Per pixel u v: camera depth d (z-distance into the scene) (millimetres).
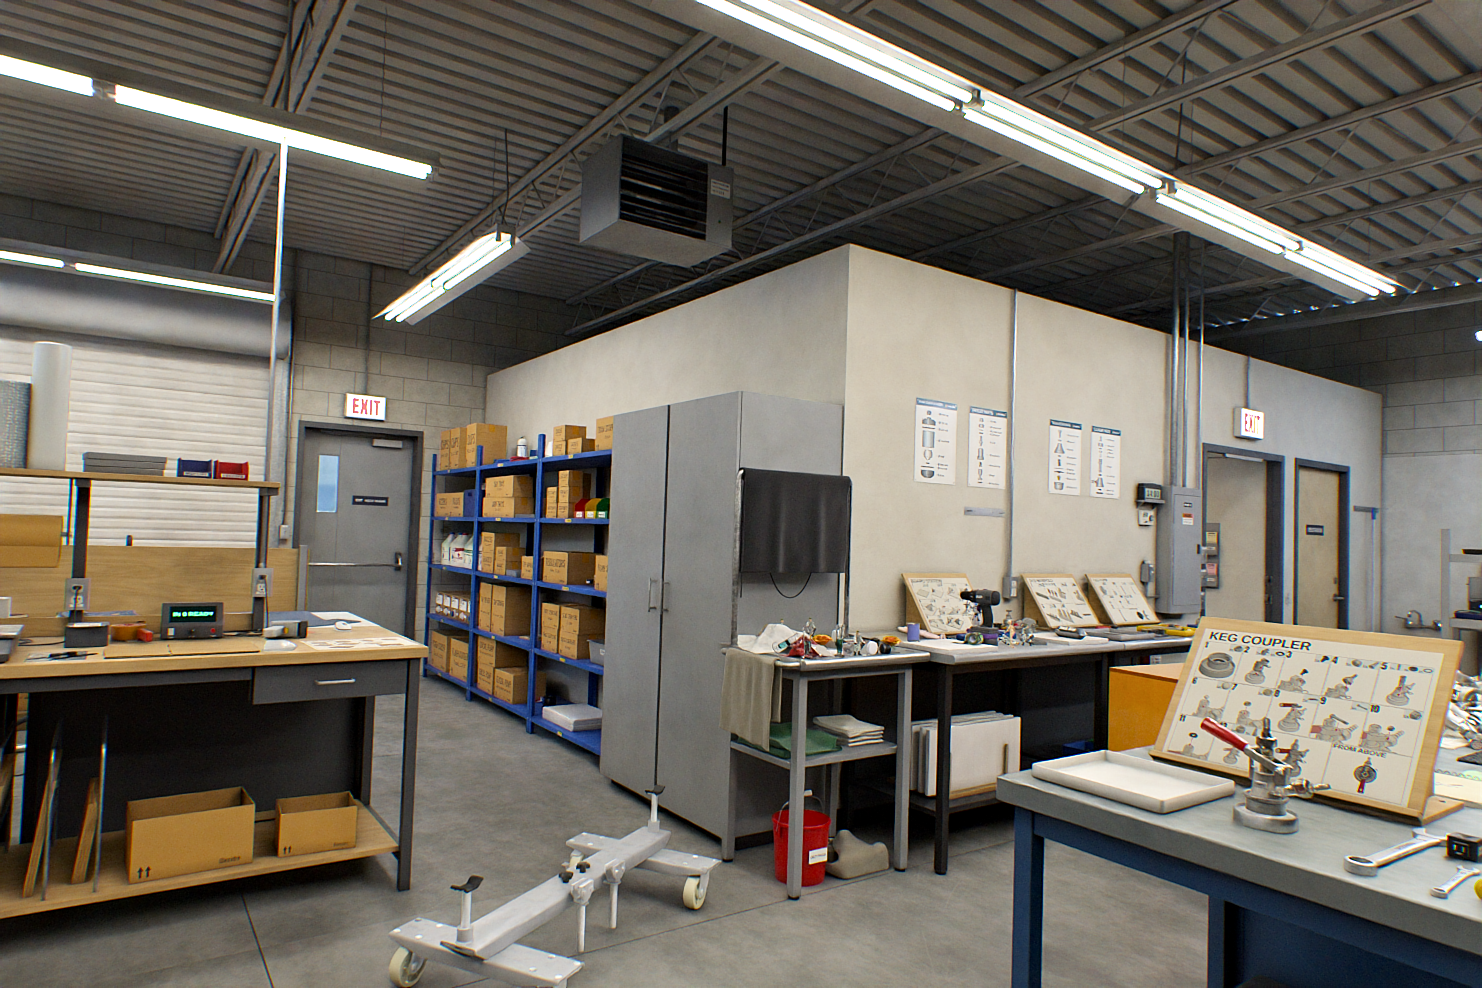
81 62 3233
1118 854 1513
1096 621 4962
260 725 3717
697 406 4128
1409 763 1512
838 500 4018
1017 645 4014
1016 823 1677
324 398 7526
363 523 7838
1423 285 7415
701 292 8347
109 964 2692
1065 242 6628
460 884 3377
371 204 6317
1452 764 1905
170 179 5972
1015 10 3759
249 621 3638
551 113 4835
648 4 3803
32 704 3273
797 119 4810
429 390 8025
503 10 3883
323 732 3854
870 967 2832
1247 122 4675
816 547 3923
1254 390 6454
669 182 4149
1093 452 5314
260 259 7262
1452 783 1711
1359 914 1196
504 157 5434
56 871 2976
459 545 7541
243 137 3677
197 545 6941
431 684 7540
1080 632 4156
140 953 2766
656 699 4305
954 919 3212
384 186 6002
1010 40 3985
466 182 5868
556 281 8154
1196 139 4889
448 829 3980
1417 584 7480
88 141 5445
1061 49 4106
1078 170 3754
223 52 4313
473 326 8260
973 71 4258
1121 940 3086
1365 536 7524
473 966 2499
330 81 4564
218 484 3347
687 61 4185
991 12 3829
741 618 3854
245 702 3686
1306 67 4197
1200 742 1779
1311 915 1269
